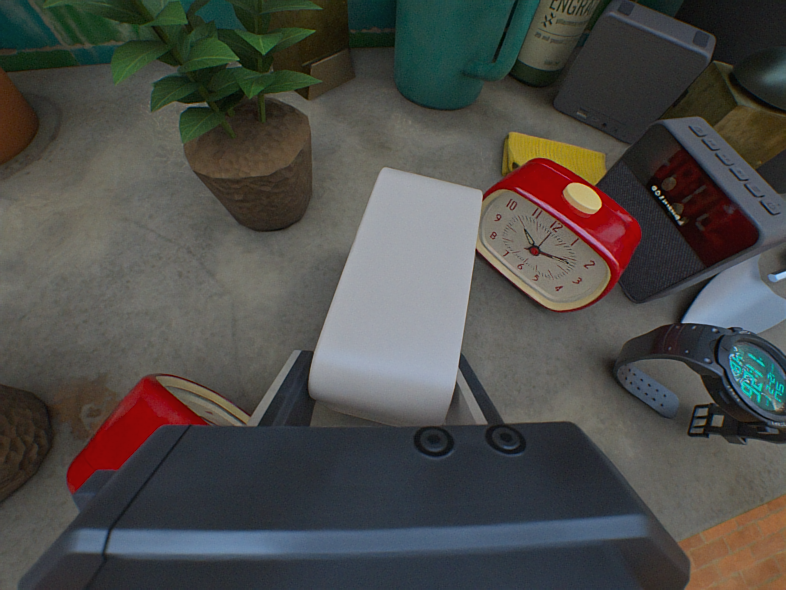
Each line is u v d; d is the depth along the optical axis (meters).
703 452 0.205
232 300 0.223
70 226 0.237
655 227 0.217
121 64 0.112
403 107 0.333
